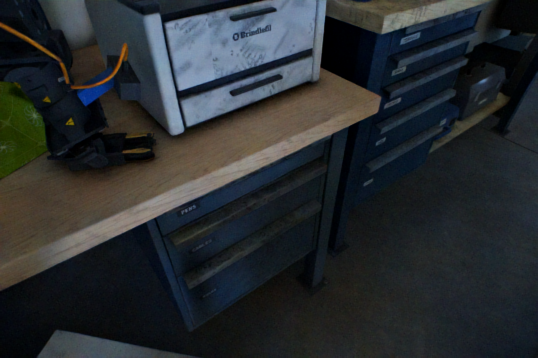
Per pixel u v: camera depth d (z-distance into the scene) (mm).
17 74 423
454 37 979
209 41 547
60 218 466
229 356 1044
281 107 691
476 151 1820
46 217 467
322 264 1146
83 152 480
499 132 1950
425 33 898
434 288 1211
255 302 1178
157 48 500
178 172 538
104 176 532
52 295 1197
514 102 1823
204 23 525
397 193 1581
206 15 521
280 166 714
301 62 699
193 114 599
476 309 1147
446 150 1828
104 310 1156
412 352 1045
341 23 908
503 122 1913
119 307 1165
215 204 653
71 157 524
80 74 818
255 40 601
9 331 1107
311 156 764
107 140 558
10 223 459
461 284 1221
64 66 455
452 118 1573
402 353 1043
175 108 573
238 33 572
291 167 740
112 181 523
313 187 843
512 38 2569
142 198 494
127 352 418
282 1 593
